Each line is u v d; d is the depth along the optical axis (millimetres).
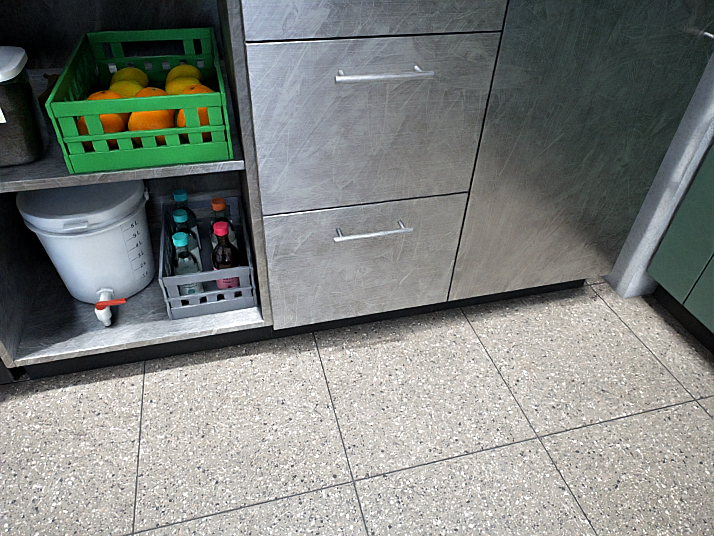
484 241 1122
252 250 1217
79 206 1013
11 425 1040
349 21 759
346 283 1095
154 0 1198
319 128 855
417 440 1040
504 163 1001
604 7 849
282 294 1068
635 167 1098
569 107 957
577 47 883
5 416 1055
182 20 1239
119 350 1140
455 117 908
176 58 1133
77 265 1066
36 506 915
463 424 1073
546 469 999
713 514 940
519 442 1045
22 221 1160
